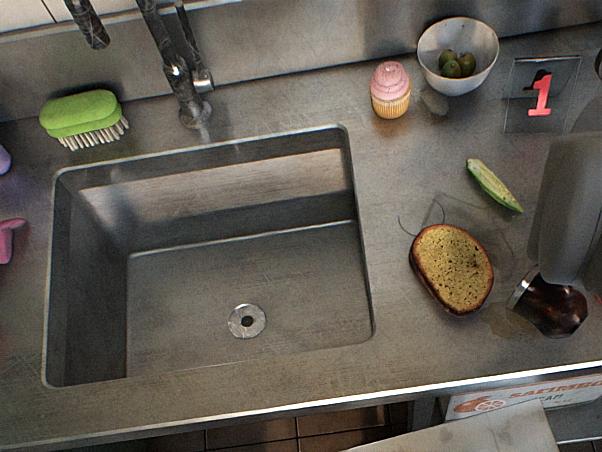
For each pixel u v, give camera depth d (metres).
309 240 0.895
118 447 1.360
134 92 0.728
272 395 0.605
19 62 0.670
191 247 0.910
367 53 0.715
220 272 0.892
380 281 0.633
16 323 0.659
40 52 0.661
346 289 0.864
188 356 0.854
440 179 0.666
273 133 0.707
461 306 0.594
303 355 0.615
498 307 0.612
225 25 0.657
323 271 0.877
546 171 0.282
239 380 0.613
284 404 0.601
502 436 0.628
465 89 0.665
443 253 0.615
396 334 0.613
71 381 0.695
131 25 0.643
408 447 0.634
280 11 0.648
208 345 0.857
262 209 0.846
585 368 0.592
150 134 0.723
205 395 0.612
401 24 0.682
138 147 0.719
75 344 0.717
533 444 0.623
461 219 0.648
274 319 0.860
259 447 1.484
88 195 0.772
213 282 0.888
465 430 0.634
